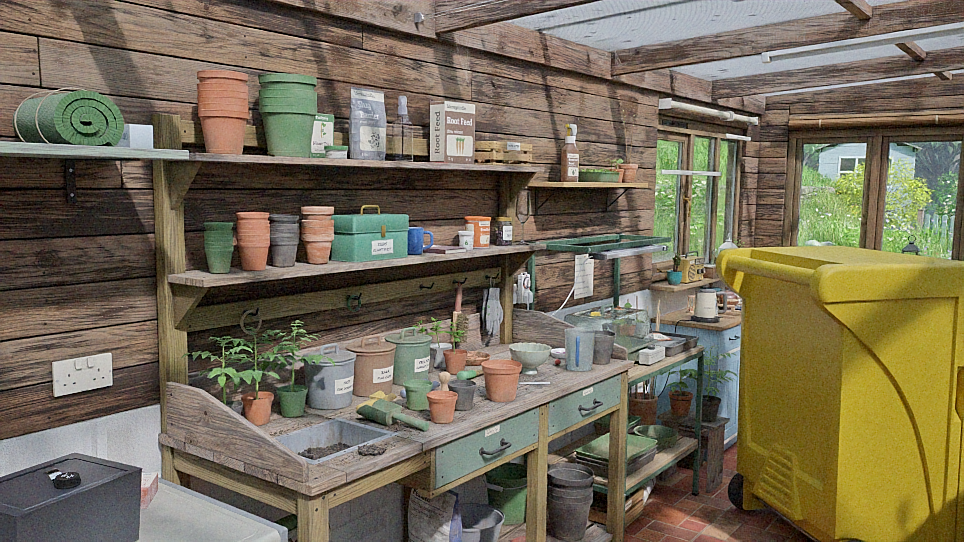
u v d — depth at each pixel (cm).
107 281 209.0
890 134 565.8
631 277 456.1
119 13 205.3
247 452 198.2
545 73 366.9
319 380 244.0
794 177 607.7
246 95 215.9
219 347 237.2
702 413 423.2
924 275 311.5
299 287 260.0
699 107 498.9
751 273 358.0
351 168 274.0
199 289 209.5
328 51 261.7
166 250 214.1
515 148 316.7
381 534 301.8
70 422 203.8
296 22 250.4
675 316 487.4
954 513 327.1
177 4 217.9
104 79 203.5
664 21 348.5
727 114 537.5
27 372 194.4
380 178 285.8
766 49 363.6
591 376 292.4
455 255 287.7
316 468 196.2
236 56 233.9
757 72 497.2
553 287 389.5
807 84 486.4
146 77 212.4
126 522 165.3
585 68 389.3
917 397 319.2
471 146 303.6
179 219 216.5
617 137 428.6
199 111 213.2
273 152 231.6
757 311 374.7
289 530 240.8
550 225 381.1
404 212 297.4
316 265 242.4
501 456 250.9
